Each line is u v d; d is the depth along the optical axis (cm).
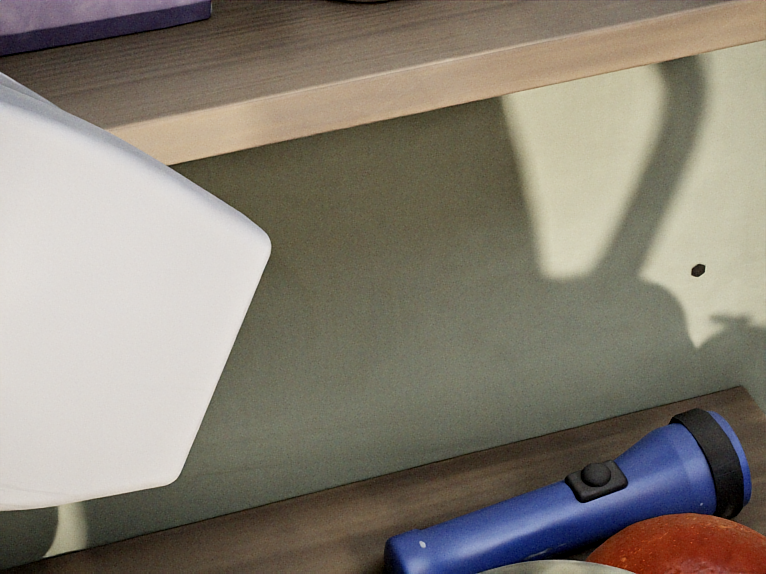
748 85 82.1
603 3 59.8
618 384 90.7
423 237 81.7
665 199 84.5
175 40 59.5
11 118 33.8
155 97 56.7
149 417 38.1
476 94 58.5
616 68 59.5
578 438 90.6
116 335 36.5
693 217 85.7
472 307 84.9
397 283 82.8
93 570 85.2
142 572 84.9
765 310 90.7
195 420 39.3
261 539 86.2
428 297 83.8
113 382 37.0
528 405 89.7
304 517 87.2
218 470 86.2
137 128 55.6
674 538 70.7
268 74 57.4
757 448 89.2
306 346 83.3
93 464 37.5
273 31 59.6
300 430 86.2
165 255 36.6
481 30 58.9
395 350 85.1
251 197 77.7
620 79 79.8
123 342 36.7
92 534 86.2
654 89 80.6
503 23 59.2
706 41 60.0
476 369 87.3
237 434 85.2
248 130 56.8
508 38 58.4
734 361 92.1
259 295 80.9
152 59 58.6
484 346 86.6
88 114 56.1
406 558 80.1
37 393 35.9
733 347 91.5
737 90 82.0
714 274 88.2
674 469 82.3
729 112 82.6
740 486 82.8
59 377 36.0
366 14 60.2
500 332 86.3
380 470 89.3
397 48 58.3
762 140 84.2
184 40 59.5
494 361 87.3
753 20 60.0
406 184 79.7
